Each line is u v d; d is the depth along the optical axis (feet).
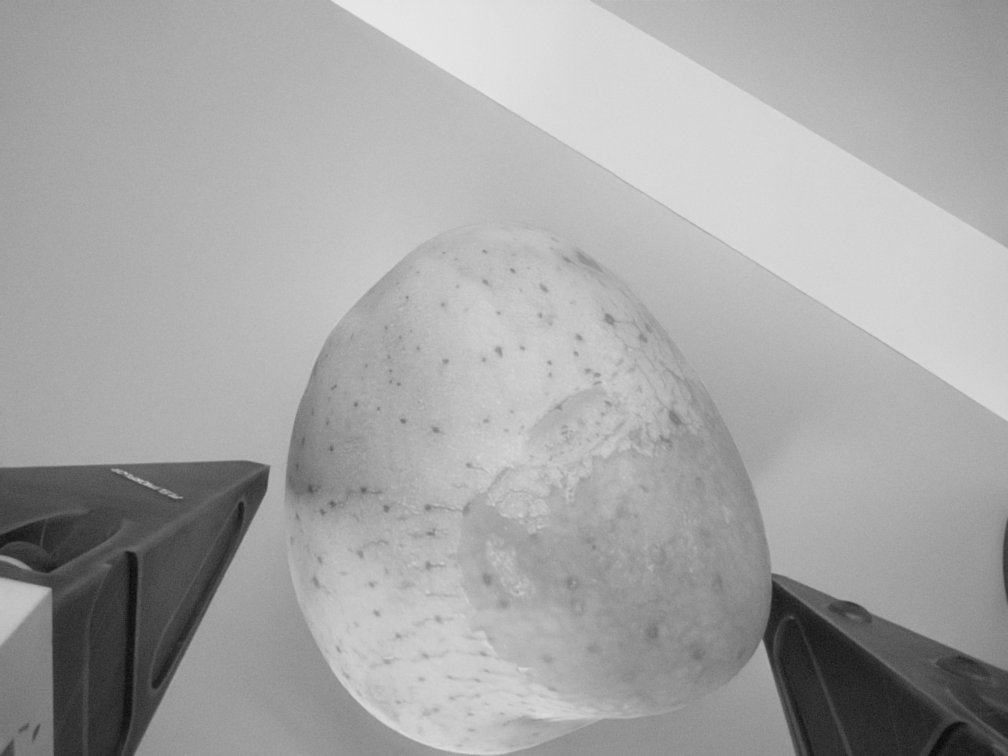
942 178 0.537
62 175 0.564
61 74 0.578
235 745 0.491
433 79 0.565
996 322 0.517
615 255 0.536
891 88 0.549
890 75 0.551
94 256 0.552
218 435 0.526
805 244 0.532
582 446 0.323
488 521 0.314
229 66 0.573
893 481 0.503
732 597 0.317
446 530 0.319
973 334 0.516
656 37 0.563
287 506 0.392
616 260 0.536
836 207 0.535
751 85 0.554
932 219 0.531
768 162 0.543
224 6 0.582
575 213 0.543
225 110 0.567
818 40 0.558
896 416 0.510
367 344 0.361
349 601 0.345
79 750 0.220
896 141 0.542
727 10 0.565
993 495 0.499
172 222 0.554
